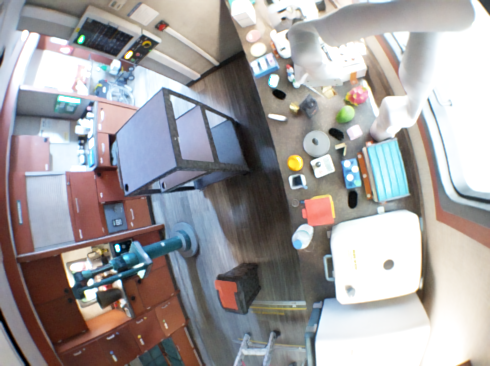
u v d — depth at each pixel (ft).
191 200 7.900
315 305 2.543
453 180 1.136
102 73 8.711
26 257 3.461
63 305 4.505
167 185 5.407
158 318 7.174
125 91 9.731
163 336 7.007
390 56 1.483
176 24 4.131
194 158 4.839
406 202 2.085
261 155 6.274
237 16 2.758
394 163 1.904
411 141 1.859
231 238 7.063
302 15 1.999
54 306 4.180
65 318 4.353
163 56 5.200
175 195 8.359
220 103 6.910
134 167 4.157
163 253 6.846
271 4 1.754
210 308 7.914
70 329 4.320
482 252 0.600
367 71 2.170
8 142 3.378
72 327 4.427
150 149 3.812
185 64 6.095
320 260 2.771
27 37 2.994
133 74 9.956
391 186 1.947
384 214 2.135
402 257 1.640
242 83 6.401
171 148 3.484
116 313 6.581
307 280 2.884
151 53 4.876
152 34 4.198
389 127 1.487
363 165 2.378
